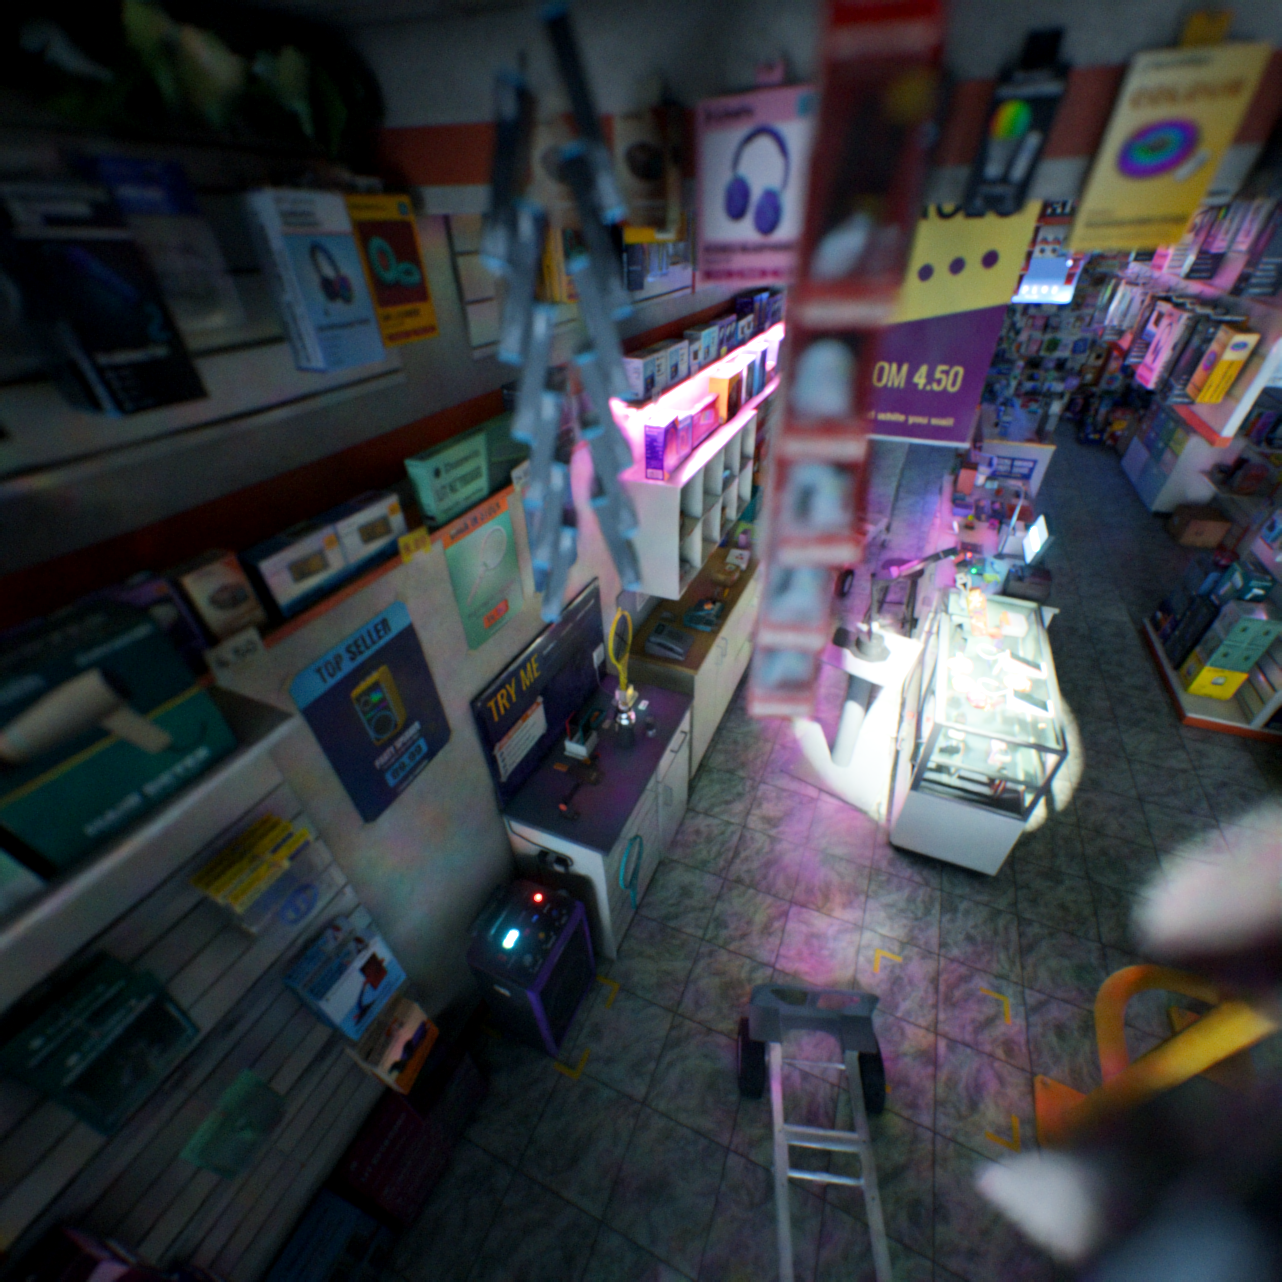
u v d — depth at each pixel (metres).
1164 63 0.654
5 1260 0.900
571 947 2.189
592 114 0.520
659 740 2.451
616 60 0.879
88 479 0.859
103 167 0.704
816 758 3.509
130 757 0.796
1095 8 0.691
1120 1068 1.915
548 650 2.211
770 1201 1.960
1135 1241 0.133
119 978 1.003
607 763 2.353
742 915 2.747
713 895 2.830
